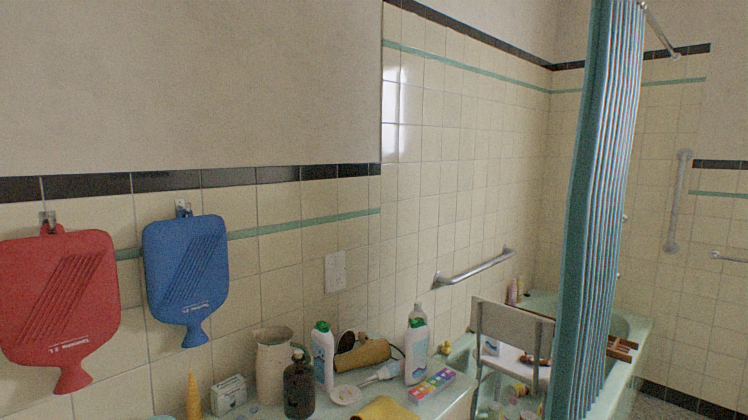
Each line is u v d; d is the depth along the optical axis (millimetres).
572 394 1257
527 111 2354
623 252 2405
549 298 2644
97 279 777
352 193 1349
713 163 2062
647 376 2392
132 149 847
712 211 2087
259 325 1137
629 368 1795
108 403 869
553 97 2587
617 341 1967
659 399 2362
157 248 856
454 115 1763
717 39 2001
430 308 1822
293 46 1110
